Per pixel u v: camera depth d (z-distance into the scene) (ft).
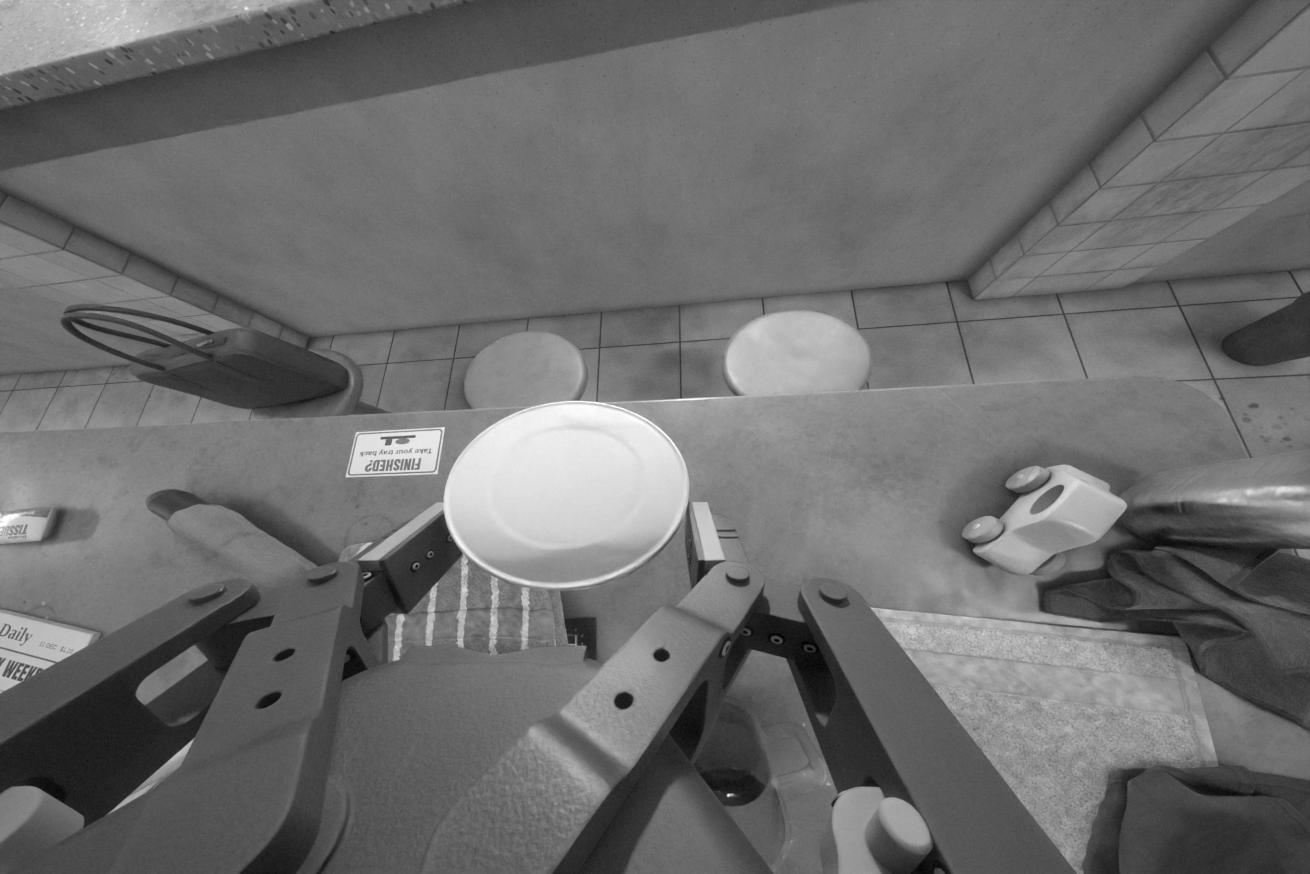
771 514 1.211
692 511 0.365
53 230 3.139
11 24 2.175
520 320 4.677
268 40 1.842
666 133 2.468
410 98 2.270
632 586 1.213
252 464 1.594
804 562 1.156
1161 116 2.235
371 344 4.942
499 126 2.428
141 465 1.689
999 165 2.679
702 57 2.069
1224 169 2.440
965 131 2.450
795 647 0.246
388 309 4.469
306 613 0.224
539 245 3.450
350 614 0.221
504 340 2.802
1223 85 1.978
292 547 1.448
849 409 1.271
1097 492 0.917
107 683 0.181
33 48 2.020
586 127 2.432
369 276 3.882
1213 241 3.110
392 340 4.906
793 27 1.944
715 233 3.304
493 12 1.890
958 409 1.216
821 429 1.266
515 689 0.178
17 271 3.446
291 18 1.762
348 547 1.350
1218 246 3.165
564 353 2.690
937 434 1.204
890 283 3.971
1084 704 0.949
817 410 1.286
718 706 0.229
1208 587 0.925
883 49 2.032
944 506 1.141
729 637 0.200
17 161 2.669
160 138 2.508
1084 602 1.013
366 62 2.095
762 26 1.941
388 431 1.534
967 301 3.857
